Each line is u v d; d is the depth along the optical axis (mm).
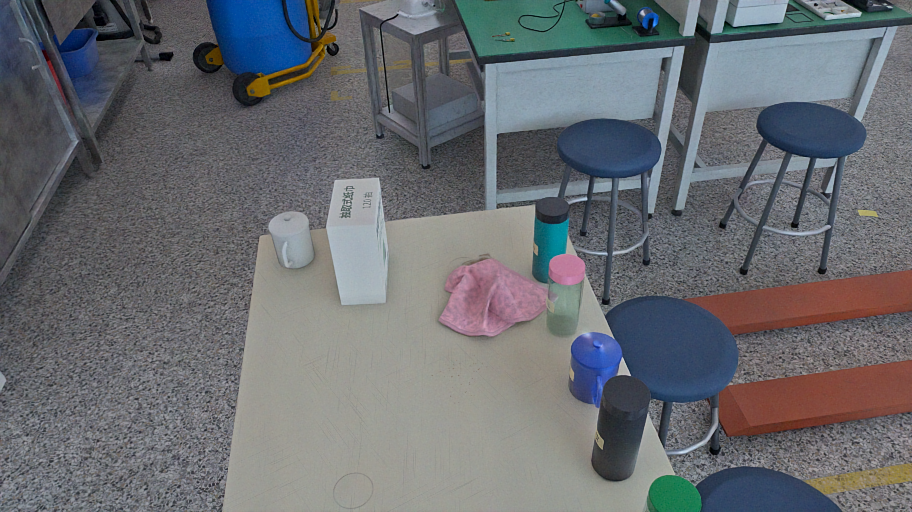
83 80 3570
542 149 3252
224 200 3006
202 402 2129
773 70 2489
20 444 2029
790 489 1338
